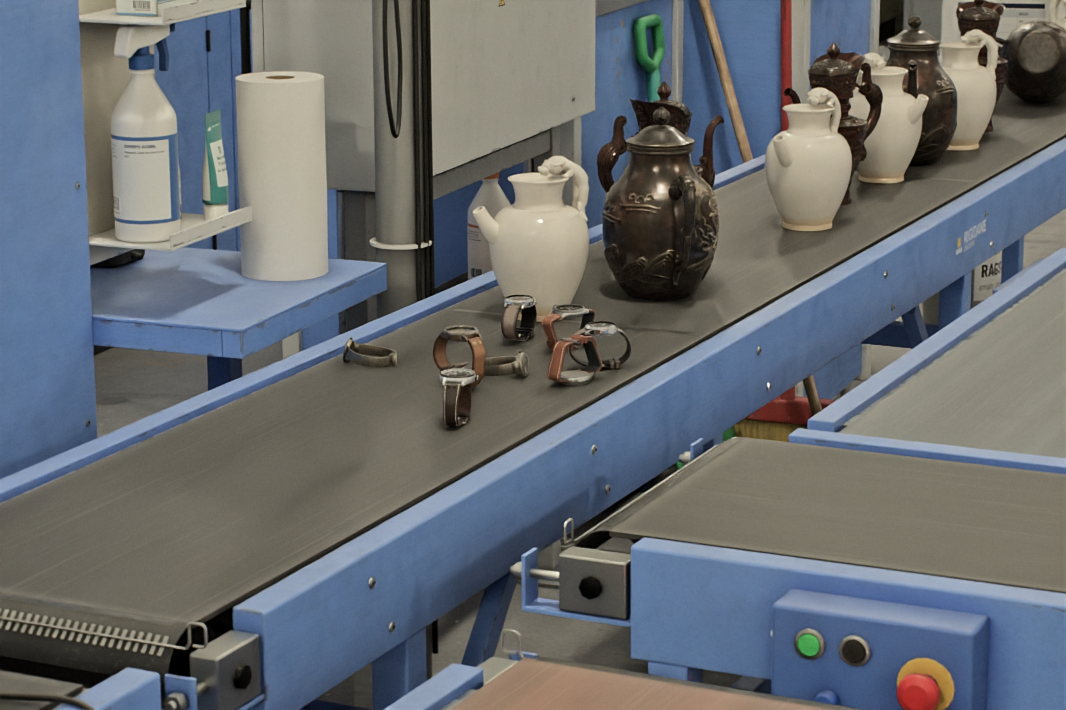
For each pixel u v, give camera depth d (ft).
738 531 9.148
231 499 9.650
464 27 14.986
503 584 10.116
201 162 24.916
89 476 9.941
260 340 11.821
